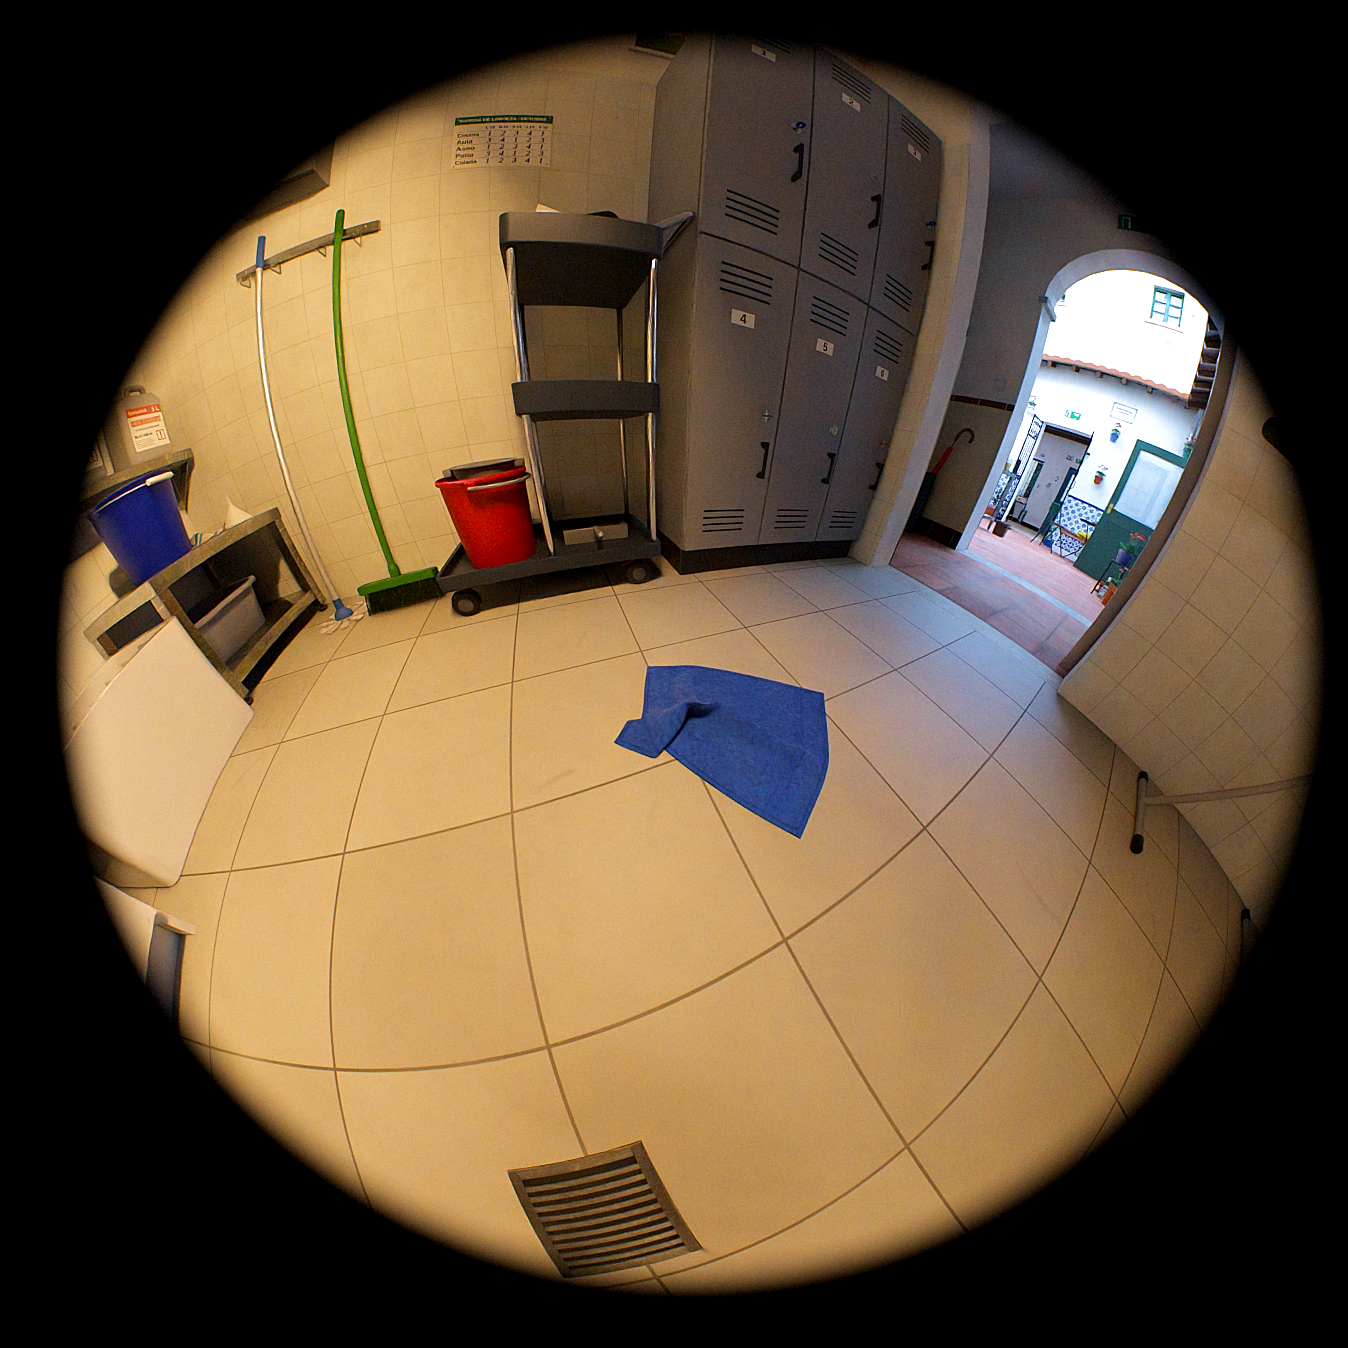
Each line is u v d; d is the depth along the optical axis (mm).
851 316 590
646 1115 144
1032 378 1012
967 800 423
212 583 447
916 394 806
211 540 299
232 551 488
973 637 860
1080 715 586
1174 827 274
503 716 515
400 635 681
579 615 790
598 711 544
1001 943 245
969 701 617
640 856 360
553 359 720
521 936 269
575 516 1099
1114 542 2197
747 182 291
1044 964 204
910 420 870
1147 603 386
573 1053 185
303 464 524
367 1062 108
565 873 333
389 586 718
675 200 367
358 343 419
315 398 439
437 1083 123
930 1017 199
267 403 317
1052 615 1155
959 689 649
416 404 622
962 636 857
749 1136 127
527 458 891
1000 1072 121
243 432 340
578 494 1050
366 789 363
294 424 440
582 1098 150
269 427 392
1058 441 4805
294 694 477
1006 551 2289
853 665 696
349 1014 140
